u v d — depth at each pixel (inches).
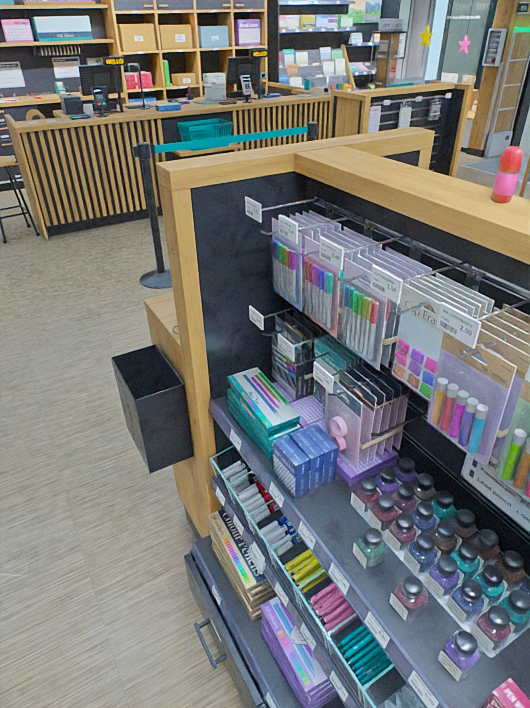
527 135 304.45
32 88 220.84
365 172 33.00
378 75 236.69
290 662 40.66
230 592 50.70
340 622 37.81
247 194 37.99
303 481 35.95
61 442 88.71
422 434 36.56
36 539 72.14
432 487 35.70
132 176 175.20
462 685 26.34
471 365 23.96
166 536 72.19
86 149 164.43
